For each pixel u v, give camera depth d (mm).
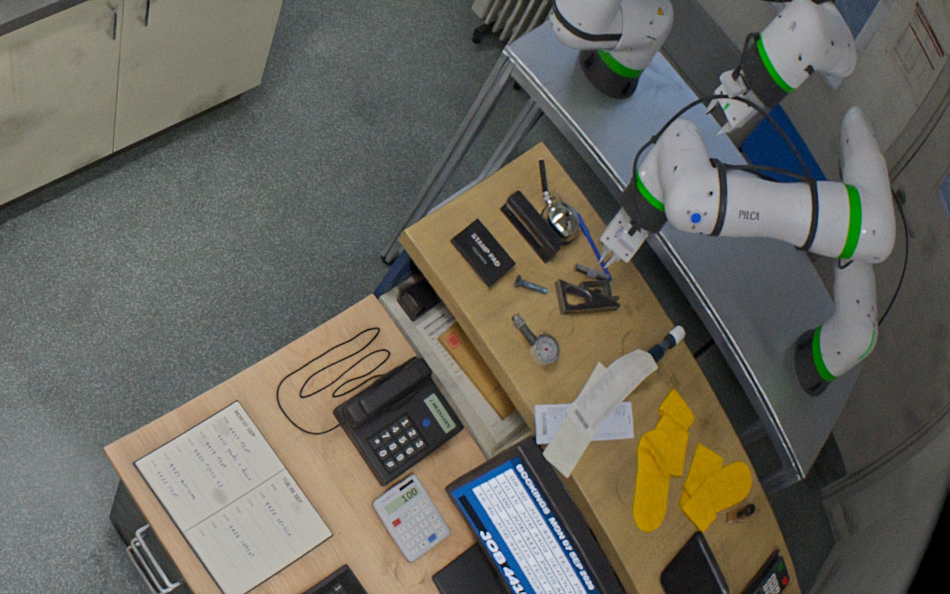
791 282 1381
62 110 2241
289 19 2982
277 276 2529
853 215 891
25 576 2144
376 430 1548
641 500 1206
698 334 2364
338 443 1569
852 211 893
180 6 2116
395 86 2844
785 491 2039
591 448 1266
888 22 1314
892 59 1345
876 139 928
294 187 2667
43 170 2439
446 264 1443
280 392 1623
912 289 1440
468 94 2829
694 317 2395
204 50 2338
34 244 2595
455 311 1425
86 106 2281
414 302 1636
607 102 1604
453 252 1453
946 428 1166
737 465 1208
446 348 1640
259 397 1620
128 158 2725
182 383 2386
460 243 1443
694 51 2089
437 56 2907
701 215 1054
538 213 1434
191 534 1490
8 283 2538
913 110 1303
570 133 1605
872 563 1384
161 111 2495
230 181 2681
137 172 2701
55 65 2069
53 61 2052
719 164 1053
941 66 1097
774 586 1029
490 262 1424
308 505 1505
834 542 1879
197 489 1530
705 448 1235
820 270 1905
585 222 1473
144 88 2348
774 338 1324
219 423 1588
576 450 1266
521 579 1244
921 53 1191
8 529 2205
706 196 1045
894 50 1323
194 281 2529
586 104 1601
